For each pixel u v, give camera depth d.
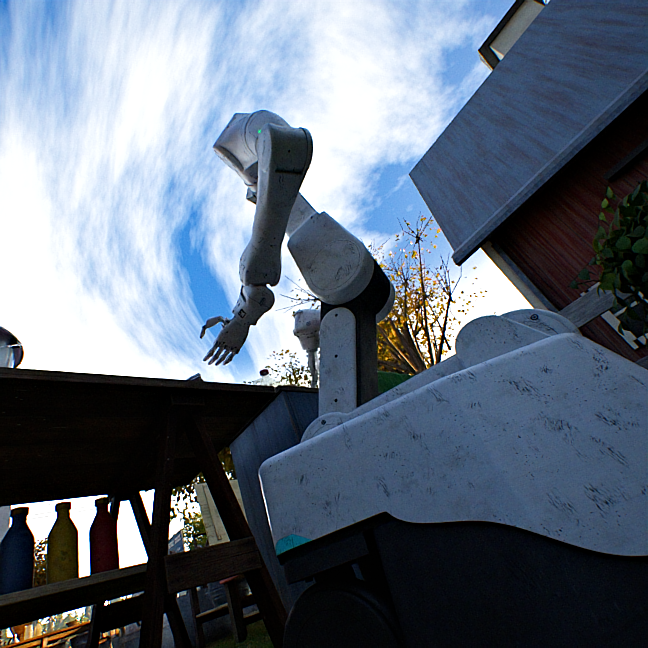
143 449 1.086
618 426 0.404
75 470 1.153
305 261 0.880
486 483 0.411
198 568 0.746
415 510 0.436
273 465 0.559
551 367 0.470
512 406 0.452
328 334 0.824
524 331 0.551
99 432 1.005
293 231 0.997
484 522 0.399
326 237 0.864
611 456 0.387
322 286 0.829
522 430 0.430
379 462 0.486
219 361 1.105
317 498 0.505
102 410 0.921
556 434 0.417
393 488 0.462
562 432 0.416
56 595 0.734
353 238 0.818
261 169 0.760
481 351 0.577
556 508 0.372
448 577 0.394
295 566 0.489
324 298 0.832
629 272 1.185
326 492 0.503
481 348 0.578
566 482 0.384
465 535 0.403
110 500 1.355
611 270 1.291
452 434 0.458
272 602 0.806
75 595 0.801
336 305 0.848
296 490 0.525
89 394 0.851
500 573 0.370
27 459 1.010
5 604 0.669
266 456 1.354
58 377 0.784
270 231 0.845
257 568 0.812
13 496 1.174
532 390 0.458
